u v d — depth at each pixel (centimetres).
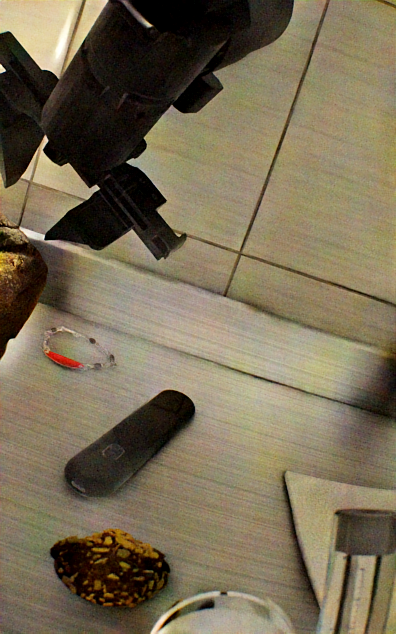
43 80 35.5
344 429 47.4
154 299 52.7
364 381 51.5
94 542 25.7
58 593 23.7
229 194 52.2
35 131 38.4
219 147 51.5
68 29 51.3
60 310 54.3
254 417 45.4
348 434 46.6
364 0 47.2
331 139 50.0
